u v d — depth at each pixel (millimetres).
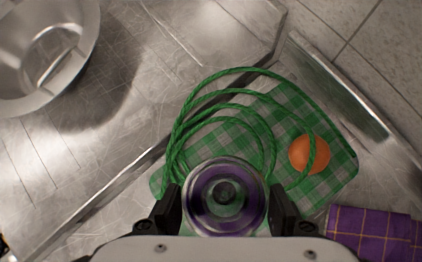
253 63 418
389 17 215
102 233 361
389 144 316
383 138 319
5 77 402
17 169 390
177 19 447
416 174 302
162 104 407
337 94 345
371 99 322
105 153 391
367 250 321
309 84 389
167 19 448
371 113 309
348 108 345
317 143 330
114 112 405
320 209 357
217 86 410
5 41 404
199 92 409
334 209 336
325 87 358
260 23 387
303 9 311
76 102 415
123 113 406
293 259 73
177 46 432
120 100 412
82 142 397
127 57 432
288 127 388
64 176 384
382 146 333
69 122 407
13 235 362
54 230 363
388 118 317
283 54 390
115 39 443
